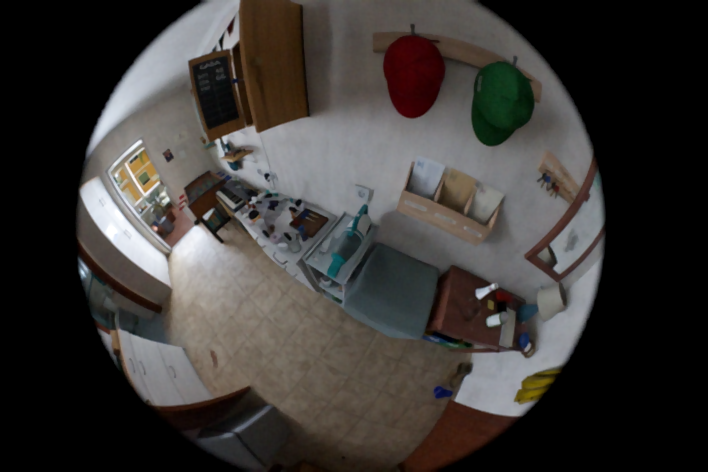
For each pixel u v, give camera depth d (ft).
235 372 2.162
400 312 1.837
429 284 2.112
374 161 1.747
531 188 0.617
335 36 0.668
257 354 2.777
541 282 0.764
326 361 2.855
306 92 1.398
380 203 2.185
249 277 4.604
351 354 2.999
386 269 2.415
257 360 2.639
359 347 3.136
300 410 1.664
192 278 4.207
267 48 0.521
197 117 3.761
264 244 3.319
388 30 0.456
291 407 1.702
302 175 2.755
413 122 1.136
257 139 2.685
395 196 1.939
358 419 1.483
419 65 0.491
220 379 1.791
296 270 2.989
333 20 0.476
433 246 2.100
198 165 5.311
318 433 1.075
